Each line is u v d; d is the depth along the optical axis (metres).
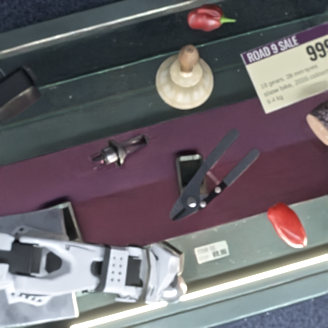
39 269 0.776
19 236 0.788
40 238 0.774
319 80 1.062
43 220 1.014
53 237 0.852
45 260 0.881
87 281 0.810
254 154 1.040
